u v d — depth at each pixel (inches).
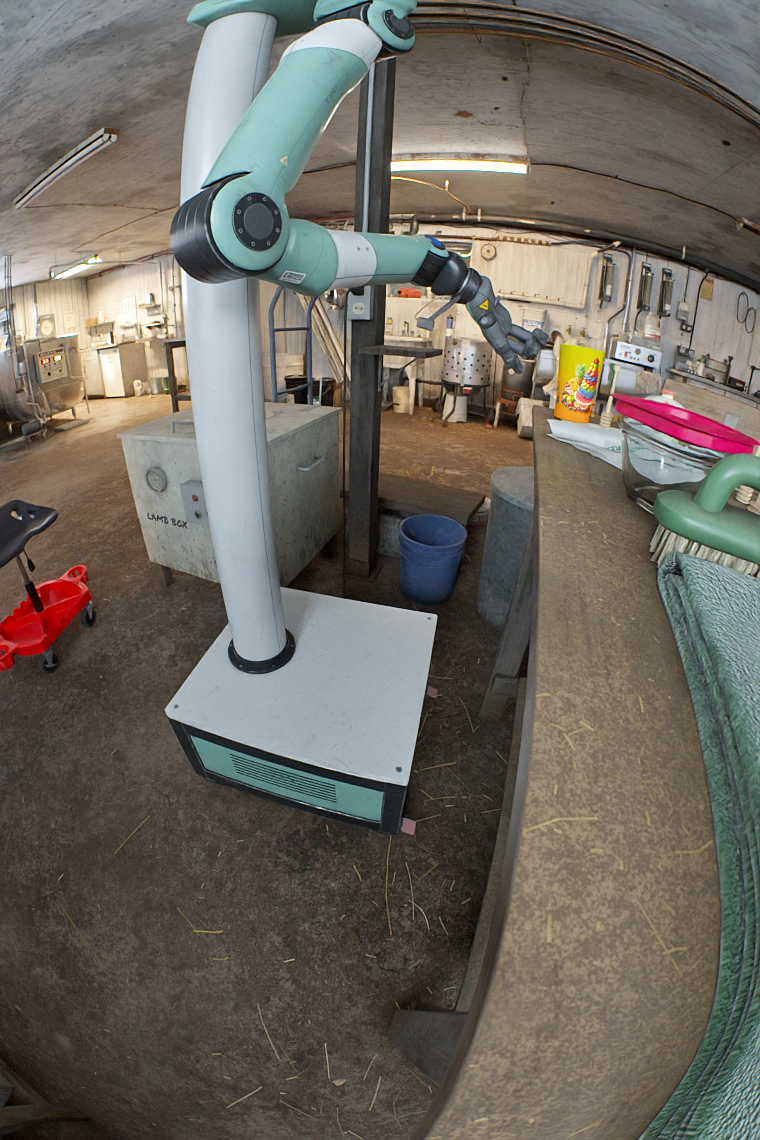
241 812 33.19
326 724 28.89
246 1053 15.49
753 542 7.74
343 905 26.92
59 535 74.62
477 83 42.19
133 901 24.39
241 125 10.30
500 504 48.90
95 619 52.96
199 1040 15.58
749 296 106.50
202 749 30.52
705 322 122.37
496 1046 2.20
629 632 7.50
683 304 121.79
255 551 27.71
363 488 58.40
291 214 145.45
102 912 22.72
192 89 11.71
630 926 3.10
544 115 49.24
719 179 44.05
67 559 66.90
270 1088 12.92
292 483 50.60
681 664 6.68
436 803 35.09
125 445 48.79
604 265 128.88
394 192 116.77
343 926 25.44
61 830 27.88
